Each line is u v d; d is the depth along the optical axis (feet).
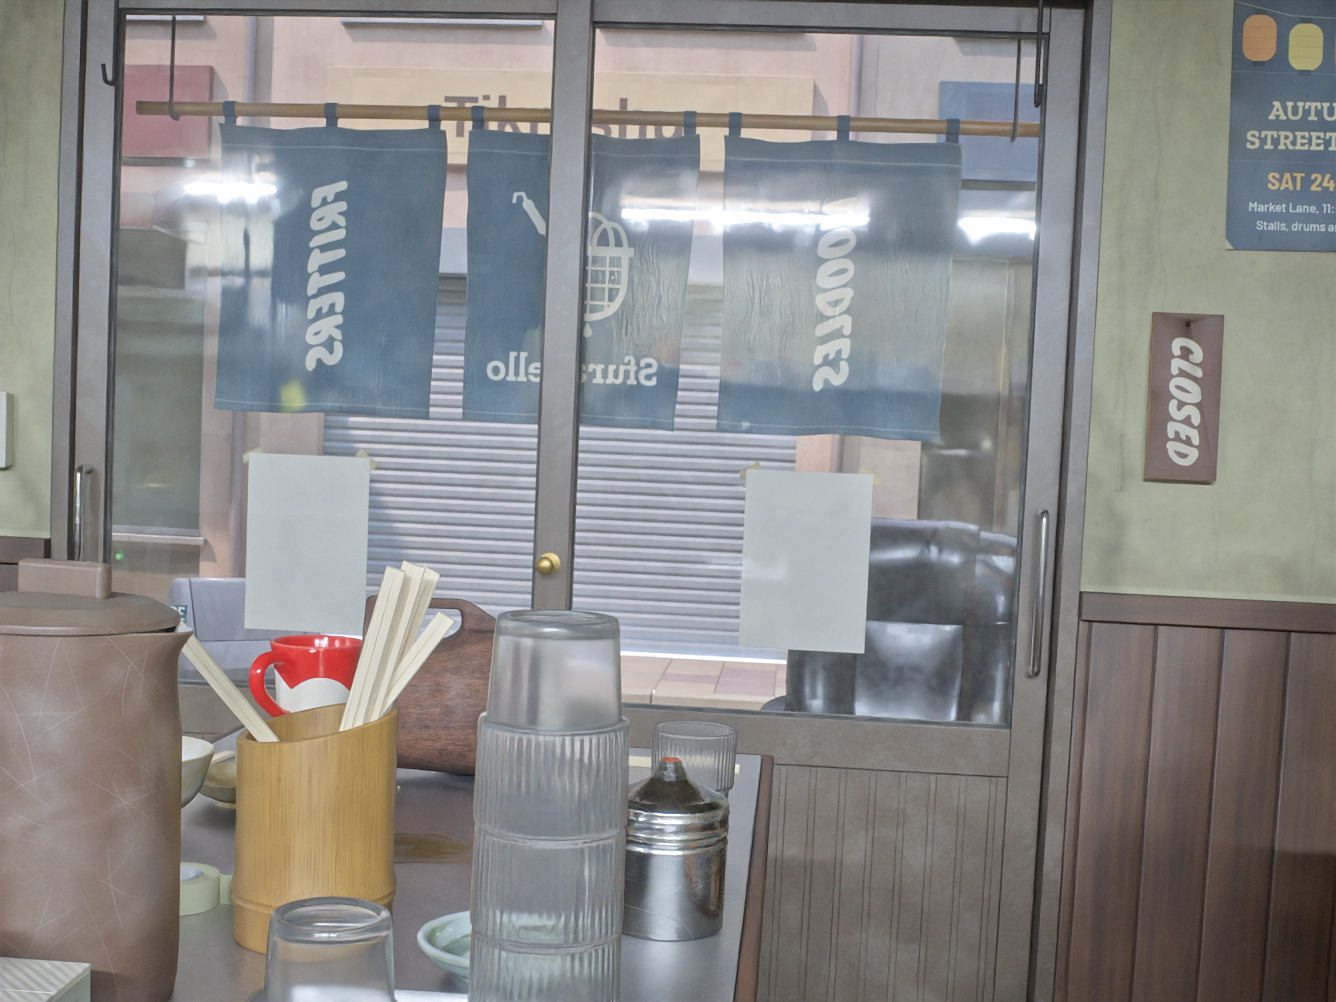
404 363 8.894
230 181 8.389
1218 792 8.007
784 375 8.727
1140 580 7.981
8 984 2.227
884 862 8.423
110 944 2.469
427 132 8.790
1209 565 7.946
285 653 4.716
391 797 2.995
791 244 8.676
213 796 3.949
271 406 9.001
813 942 8.482
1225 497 7.919
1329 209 7.780
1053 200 8.108
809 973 8.494
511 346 8.310
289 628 8.508
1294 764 7.965
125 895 2.483
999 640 10.383
